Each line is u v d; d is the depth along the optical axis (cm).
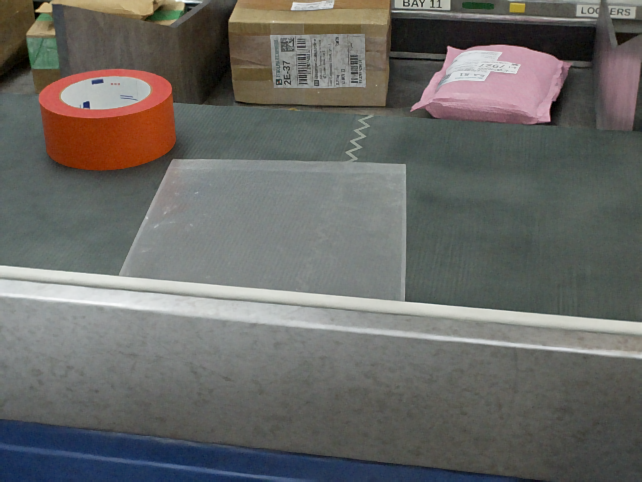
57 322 58.5
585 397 54.6
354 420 58.0
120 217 86.3
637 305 74.4
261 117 103.5
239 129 101.1
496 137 98.9
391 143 98.0
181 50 142.9
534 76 150.0
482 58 155.0
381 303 56.8
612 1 254.1
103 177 92.6
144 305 57.3
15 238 83.5
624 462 56.1
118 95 100.6
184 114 104.4
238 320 56.3
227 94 157.5
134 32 125.1
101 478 62.7
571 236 82.8
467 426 56.8
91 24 112.5
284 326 55.9
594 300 75.0
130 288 58.8
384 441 58.3
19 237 83.7
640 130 100.7
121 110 92.8
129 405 60.3
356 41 148.4
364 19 148.2
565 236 82.8
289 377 57.4
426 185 90.6
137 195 89.6
